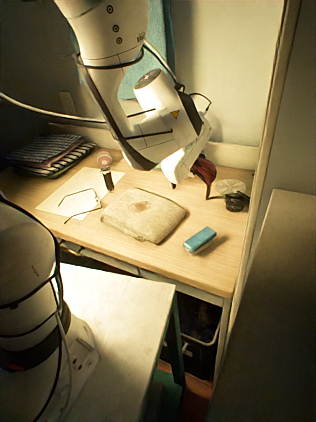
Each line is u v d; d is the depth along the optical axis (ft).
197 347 3.147
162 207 2.490
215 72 2.700
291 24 0.749
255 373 0.563
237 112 2.855
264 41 2.349
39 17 3.232
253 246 1.348
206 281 1.969
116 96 1.386
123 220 2.389
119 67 1.214
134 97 3.071
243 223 2.413
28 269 0.800
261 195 1.157
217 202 2.691
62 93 3.820
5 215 0.828
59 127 4.161
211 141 3.224
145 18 1.128
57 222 2.696
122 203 2.544
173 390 3.320
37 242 0.837
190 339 3.038
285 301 0.685
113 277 2.111
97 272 2.166
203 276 2.006
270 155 1.000
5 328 1.107
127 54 1.185
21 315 1.104
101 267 4.367
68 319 1.441
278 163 1.006
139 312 1.849
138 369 1.559
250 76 2.576
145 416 2.875
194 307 3.827
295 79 0.810
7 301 0.793
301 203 0.981
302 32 0.734
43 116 4.354
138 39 1.153
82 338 1.503
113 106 1.414
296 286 0.715
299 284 0.719
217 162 3.232
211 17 2.418
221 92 2.799
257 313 0.667
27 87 4.097
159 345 1.683
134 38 1.139
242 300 0.700
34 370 1.307
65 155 3.629
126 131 1.568
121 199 2.602
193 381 3.993
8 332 1.134
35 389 1.295
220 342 2.716
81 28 1.087
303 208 0.958
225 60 2.588
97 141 3.966
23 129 4.839
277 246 0.832
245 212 2.528
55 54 3.466
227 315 2.295
